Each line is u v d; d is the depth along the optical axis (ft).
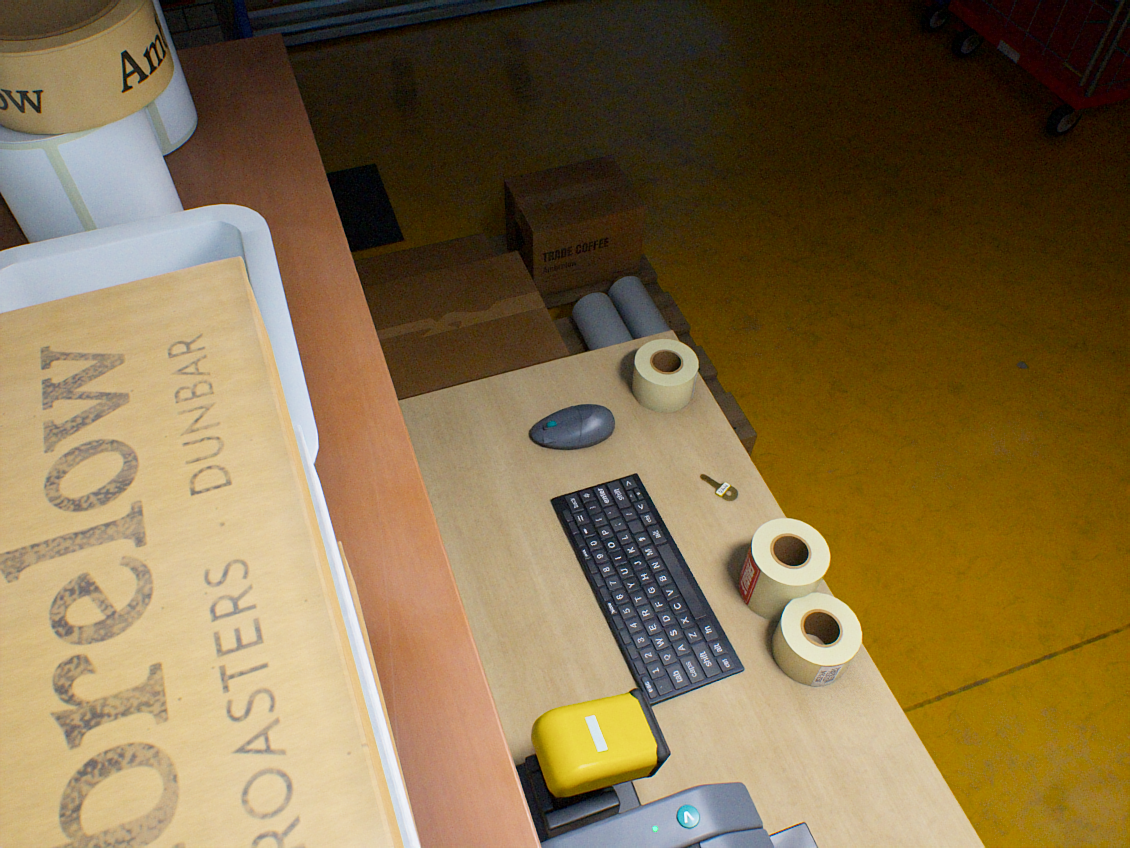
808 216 9.321
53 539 0.628
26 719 0.548
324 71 11.160
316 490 0.954
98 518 0.639
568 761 2.434
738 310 8.469
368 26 11.595
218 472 0.665
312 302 1.838
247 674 0.567
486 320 5.898
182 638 0.581
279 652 0.576
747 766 2.957
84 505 0.645
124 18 1.574
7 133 1.639
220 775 0.527
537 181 7.726
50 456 0.673
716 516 3.562
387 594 1.424
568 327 7.689
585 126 10.362
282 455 0.675
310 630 0.586
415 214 9.397
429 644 1.371
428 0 11.714
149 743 0.539
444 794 1.233
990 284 8.663
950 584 6.659
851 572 6.730
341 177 9.771
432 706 1.310
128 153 1.752
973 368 7.990
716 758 2.974
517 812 1.217
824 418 7.651
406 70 11.153
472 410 3.912
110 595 0.600
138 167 1.788
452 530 3.534
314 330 1.789
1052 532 6.927
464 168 9.884
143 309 0.773
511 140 10.203
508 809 1.220
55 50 1.518
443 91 10.848
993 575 6.701
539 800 2.732
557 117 10.481
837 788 2.909
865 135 10.211
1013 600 6.571
